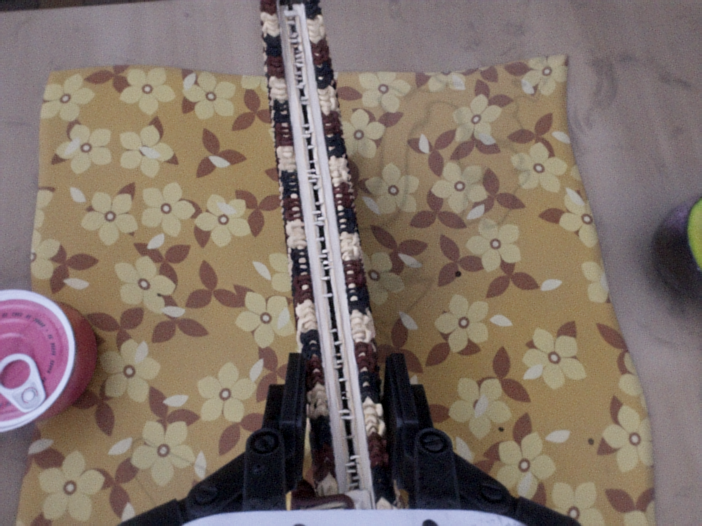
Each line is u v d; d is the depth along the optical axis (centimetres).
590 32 40.9
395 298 35.4
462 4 41.4
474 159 38.0
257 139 38.1
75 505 31.9
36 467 32.4
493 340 34.8
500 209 37.1
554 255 36.3
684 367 34.7
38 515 31.7
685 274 32.0
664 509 32.6
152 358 34.1
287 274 35.7
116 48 39.8
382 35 40.5
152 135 38.0
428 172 37.7
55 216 36.3
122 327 34.6
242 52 39.9
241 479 14.7
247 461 14.6
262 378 33.9
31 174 37.2
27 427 33.0
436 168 37.8
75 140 37.7
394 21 40.9
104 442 32.8
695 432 33.8
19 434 32.9
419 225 36.7
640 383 34.4
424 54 40.2
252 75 39.3
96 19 40.4
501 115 38.9
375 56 40.1
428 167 37.8
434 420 33.5
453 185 37.5
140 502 32.0
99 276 35.3
